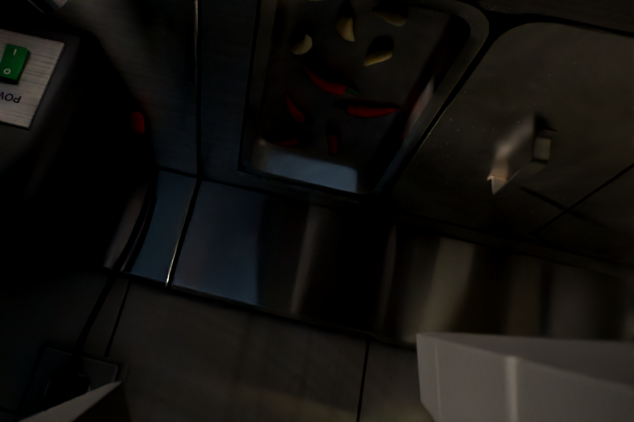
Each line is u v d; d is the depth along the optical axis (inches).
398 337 25.90
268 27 18.45
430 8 16.19
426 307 26.52
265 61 19.98
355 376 26.05
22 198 18.68
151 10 18.91
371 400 25.63
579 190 22.07
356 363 26.29
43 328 26.54
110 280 24.73
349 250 27.59
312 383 25.86
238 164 27.57
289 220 28.16
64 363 23.81
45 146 18.69
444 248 27.78
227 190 28.75
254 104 22.44
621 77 16.58
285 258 27.33
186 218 28.17
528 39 16.18
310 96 23.43
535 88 17.81
